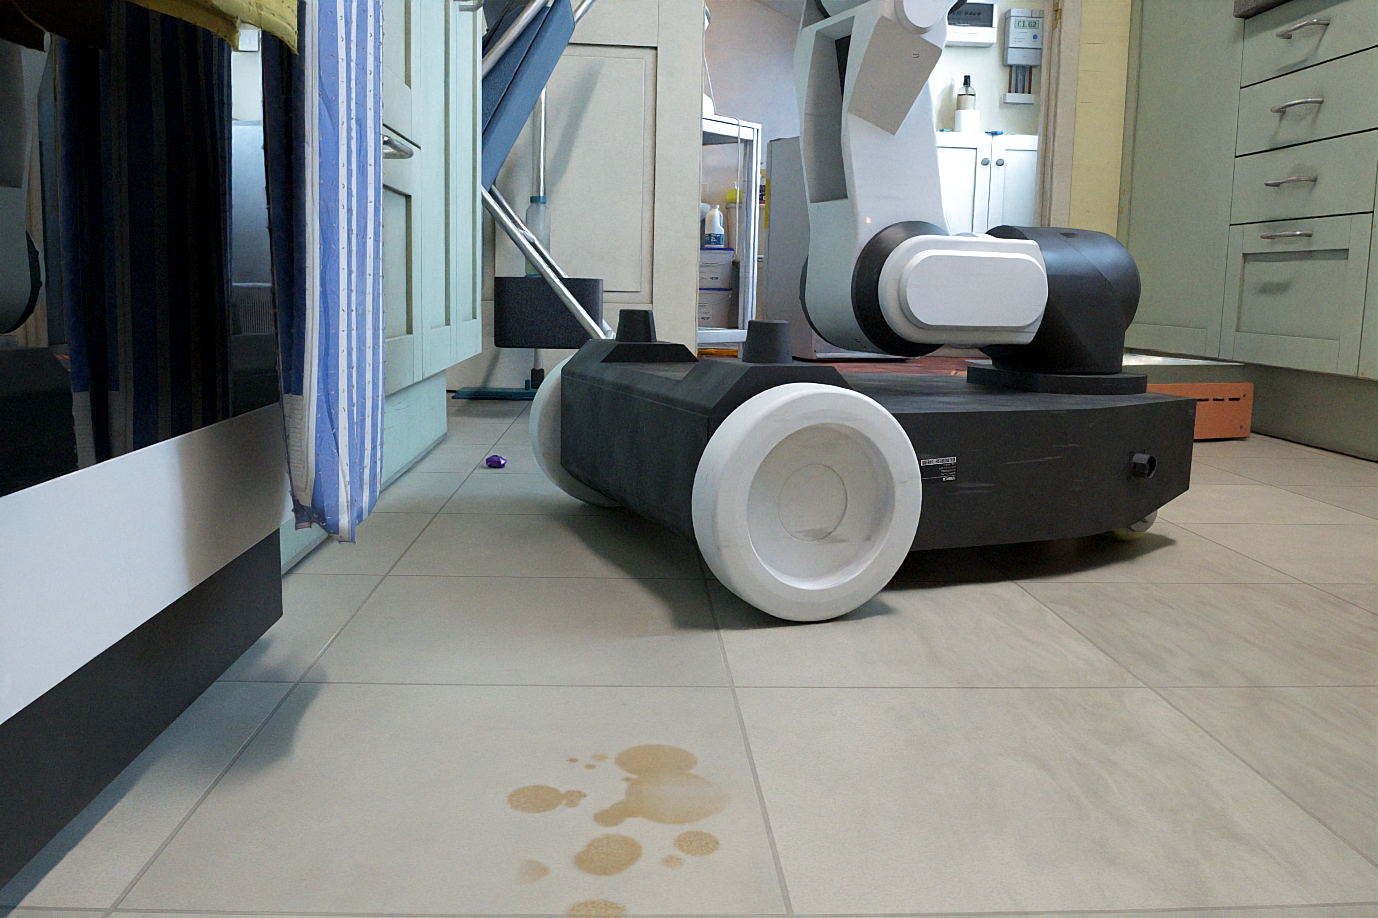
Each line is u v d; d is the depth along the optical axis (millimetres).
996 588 1111
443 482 1625
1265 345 2311
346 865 556
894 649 916
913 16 1135
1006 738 736
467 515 1401
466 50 1852
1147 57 2875
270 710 754
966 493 1093
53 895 517
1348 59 2030
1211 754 714
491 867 559
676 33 2836
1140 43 2913
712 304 7555
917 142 1215
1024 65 5061
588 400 1296
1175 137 2725
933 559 1227
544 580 1104
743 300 3782
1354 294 2017
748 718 763
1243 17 2384
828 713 775
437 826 599
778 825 610
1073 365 1315
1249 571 1200
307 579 1085
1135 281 1338
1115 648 928
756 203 3736
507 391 2774
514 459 1850
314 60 601
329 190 621
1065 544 1314
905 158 1212
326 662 852
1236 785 668
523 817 613
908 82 1175
